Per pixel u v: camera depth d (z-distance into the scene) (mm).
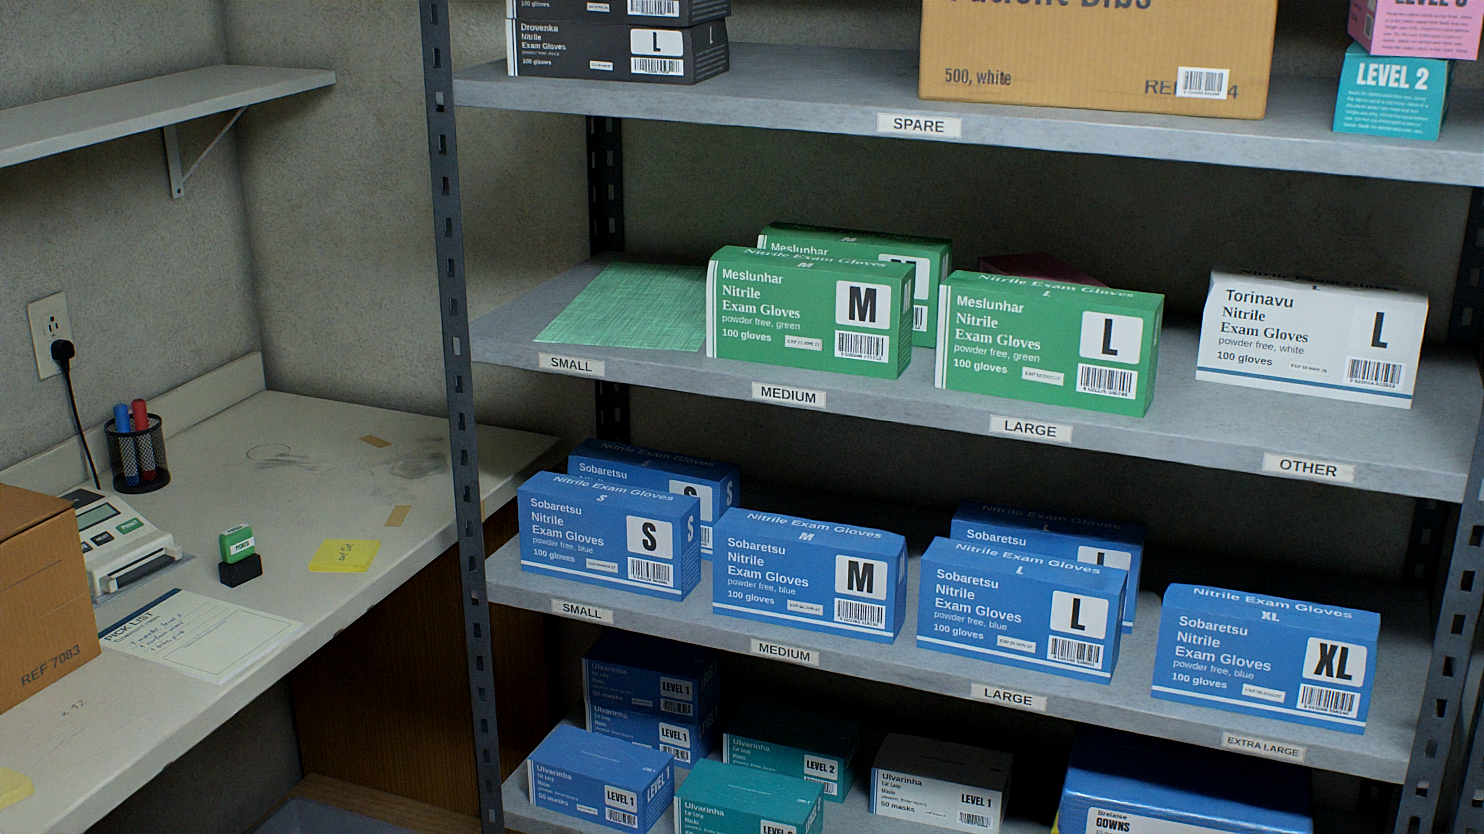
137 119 1896
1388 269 1830
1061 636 1724
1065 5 1507
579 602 1919
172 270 2321
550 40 1713
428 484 2182
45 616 1634
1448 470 1461
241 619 1790
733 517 1866
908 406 1651
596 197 2192
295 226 2437
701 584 1957
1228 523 2021
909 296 1706
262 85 2134
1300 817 1743
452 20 2197
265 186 2432
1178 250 1919
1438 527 1911
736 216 2136
